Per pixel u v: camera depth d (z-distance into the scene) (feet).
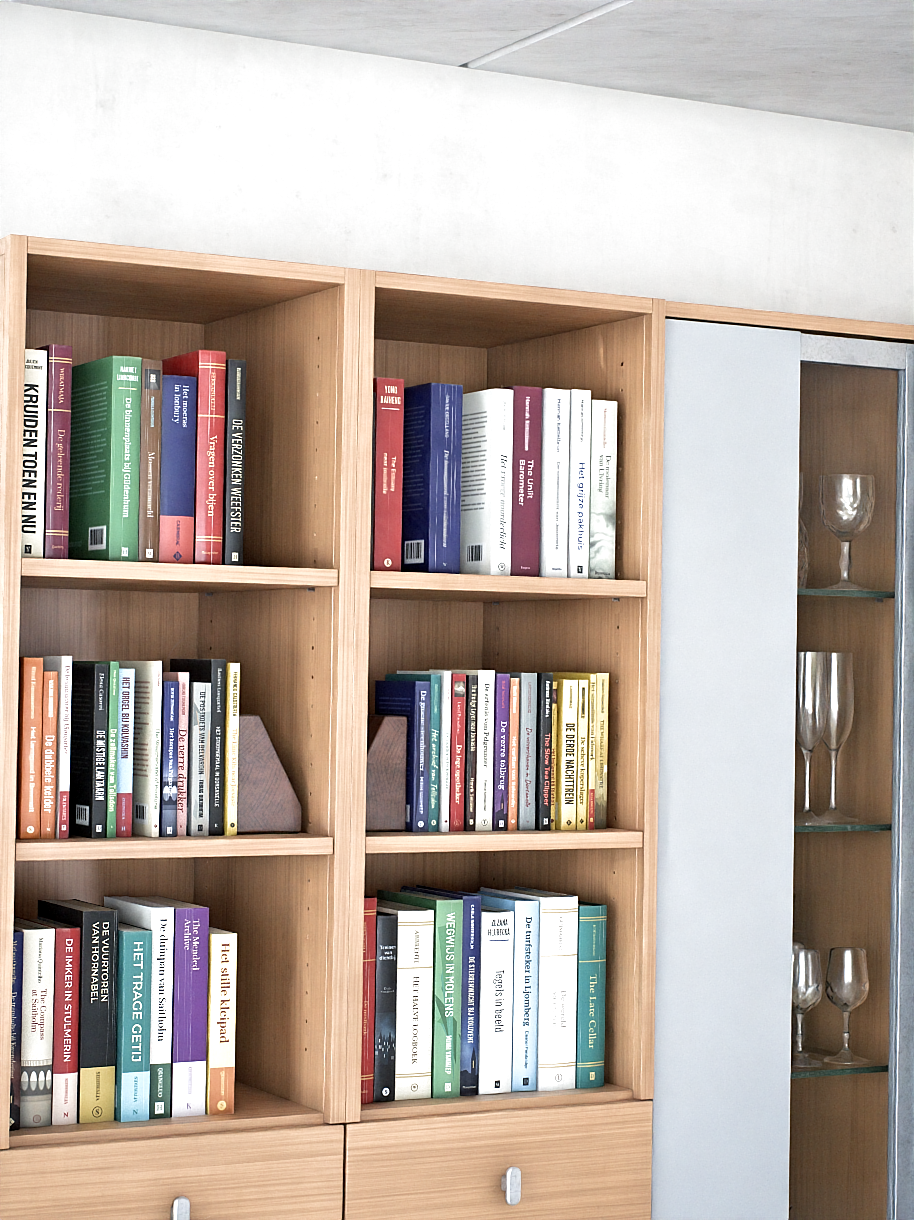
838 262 12.220
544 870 10.670
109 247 8.967
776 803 10.327
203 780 9.297
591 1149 9.864
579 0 10.102
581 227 11.537
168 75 10.591
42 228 10.324
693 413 10.156
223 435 9.375
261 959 9.911
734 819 10.229
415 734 9.721
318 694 9.516
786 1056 10.337
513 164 11.372
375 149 11.045
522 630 10.882
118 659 10.383
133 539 9.182
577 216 11.528
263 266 9.247
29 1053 8.988
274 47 10.822
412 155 11.131
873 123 12.253
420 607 11.045
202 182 10.659
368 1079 9.608
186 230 10.622
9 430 8.786
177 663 9.631
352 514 9.407
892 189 12.379
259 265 9.240
